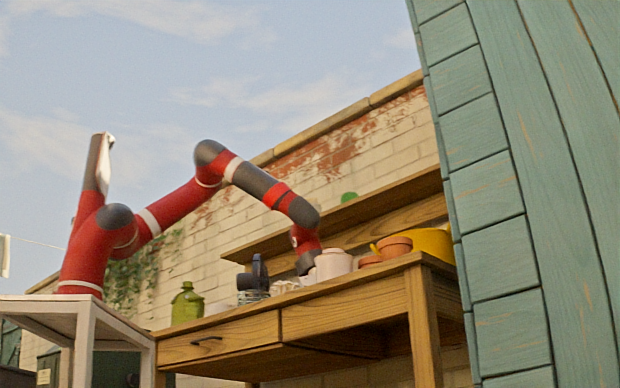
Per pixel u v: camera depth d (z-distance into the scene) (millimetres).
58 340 1485
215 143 1760
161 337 1884
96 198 1537
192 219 3070
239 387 2361
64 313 1172
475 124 952
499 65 951
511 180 867
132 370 2180
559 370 700
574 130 808
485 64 980
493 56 967
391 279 1321
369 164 2272
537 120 863
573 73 837
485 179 902
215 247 2827
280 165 2682
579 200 768
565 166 802
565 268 750
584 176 773
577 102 817
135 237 1620
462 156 951
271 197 1678
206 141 1763
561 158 811
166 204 1783
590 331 689
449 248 1541
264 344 1532
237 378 2050
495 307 811
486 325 811
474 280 853
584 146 787
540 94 873
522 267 802
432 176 1803
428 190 1897
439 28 1088
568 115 823
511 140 886
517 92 907
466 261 876
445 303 1318
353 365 1856
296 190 2533
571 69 842
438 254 1513
